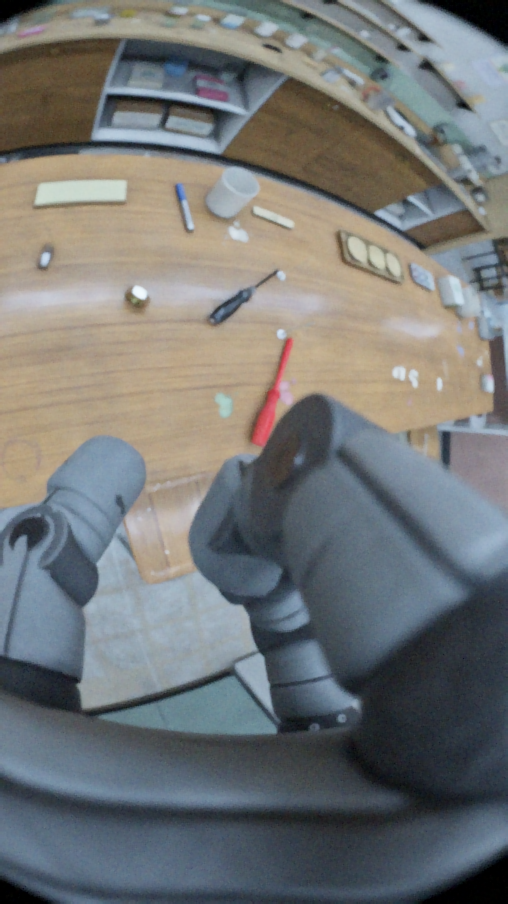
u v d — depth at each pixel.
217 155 1.340
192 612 1.605
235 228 0.543
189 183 0.482
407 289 0.840
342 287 0.693
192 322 0.528
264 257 0.582
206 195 0.503
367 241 0.717
